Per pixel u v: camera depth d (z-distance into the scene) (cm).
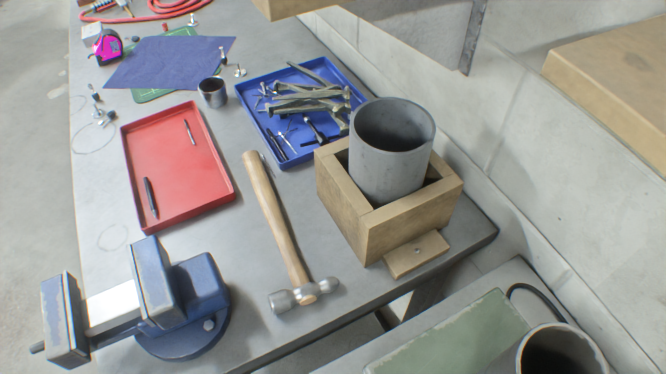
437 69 61.6
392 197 53.3
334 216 62.4
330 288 54.8
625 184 38.1
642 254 38.7
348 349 118.1
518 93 48.4
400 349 42.2
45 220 175.1
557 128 44.4
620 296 43.4
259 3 26.2
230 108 82.3
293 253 58.0
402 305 120.6
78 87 90.6
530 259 57.7
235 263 59.5
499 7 44.8
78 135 79.1
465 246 60.3
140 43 101.2
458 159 65.9
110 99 86.5
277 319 53.9
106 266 59.2
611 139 38.2
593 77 18.7
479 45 50.8
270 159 72.7
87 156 74.9
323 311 54.5
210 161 72.4
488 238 62.2
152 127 79.1
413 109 53.1
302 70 84.0
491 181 62.9
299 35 100.3
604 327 47.3
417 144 56.4
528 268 57.4
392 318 135.1
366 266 58.4
